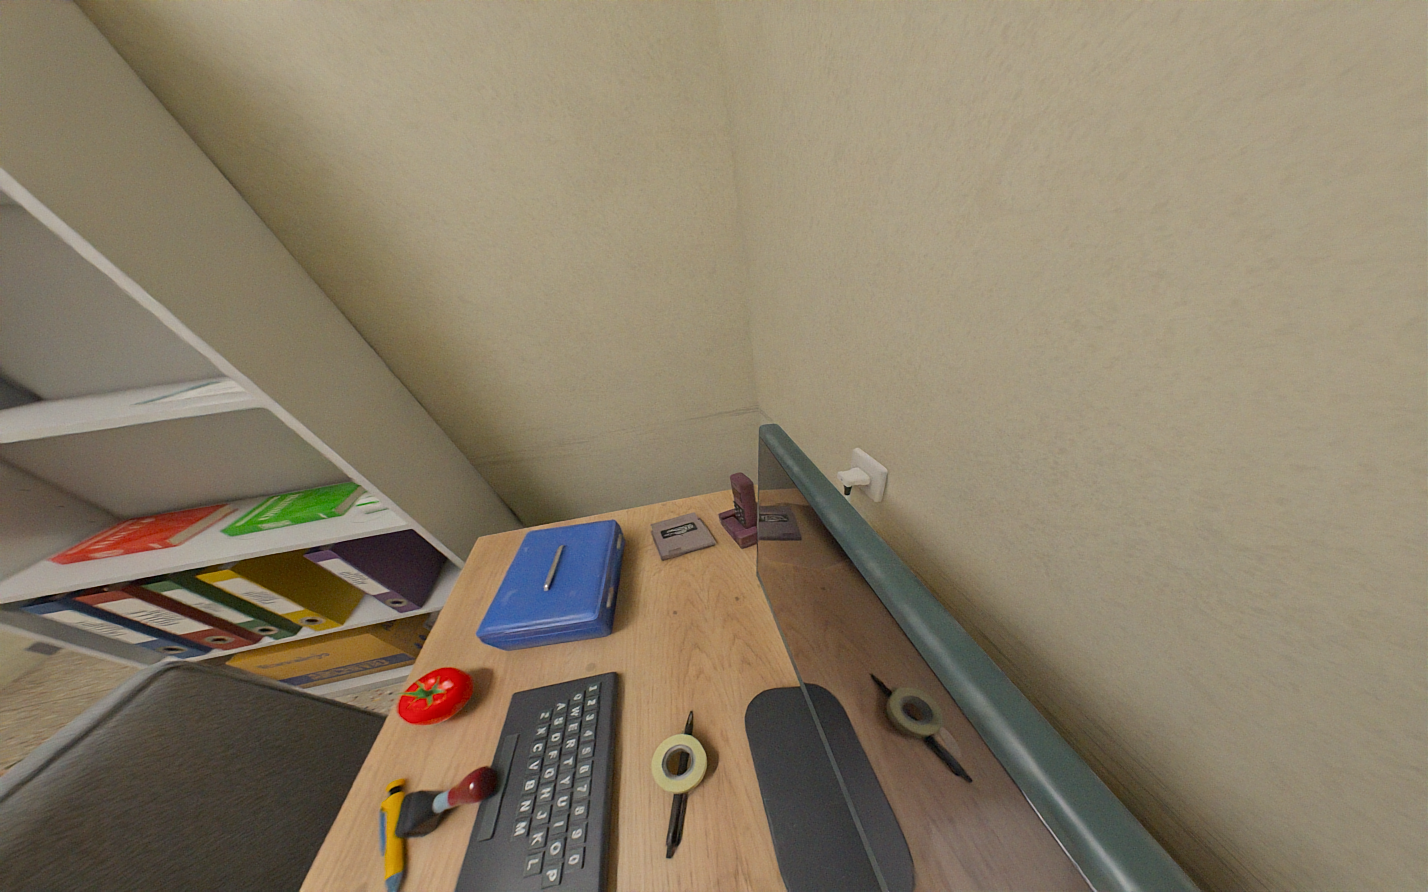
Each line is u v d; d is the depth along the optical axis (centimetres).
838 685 25.9
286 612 86.8
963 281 31.9
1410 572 15.7
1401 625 16.3
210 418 81.0
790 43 44.4
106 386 73.4
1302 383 16.9
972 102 26.7
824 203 47.8
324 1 51.9
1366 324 14.9
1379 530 16.1
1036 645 36.7
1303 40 14.4
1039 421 29.3
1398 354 14.5
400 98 59.1
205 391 62.9
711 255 83.0
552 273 79.0
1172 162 18.5
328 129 59.6
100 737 38.2
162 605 78.4
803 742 40.5
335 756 55.6
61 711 123.4
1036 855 11.1
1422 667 16.2
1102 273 22.6
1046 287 25.8
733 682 48.2
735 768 40.2
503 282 78.2
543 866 34.0
